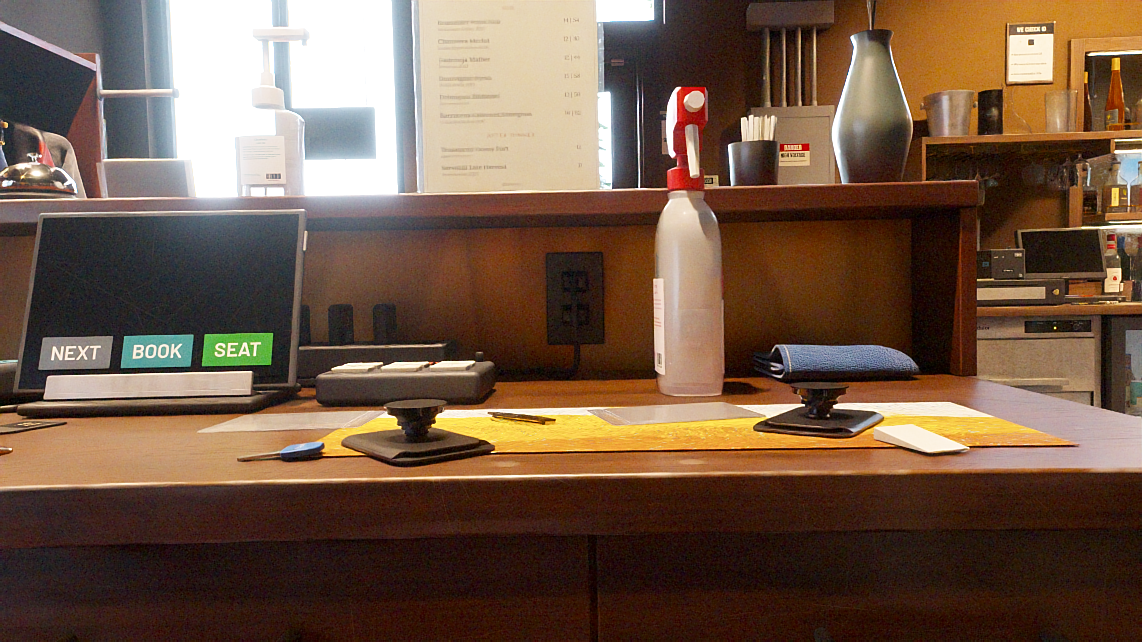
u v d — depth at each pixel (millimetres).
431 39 971
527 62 970
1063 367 3374
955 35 3908
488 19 970
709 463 485
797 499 462
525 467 484
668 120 819
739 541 485
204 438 606
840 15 3911
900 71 3917
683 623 487
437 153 975
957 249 893
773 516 463
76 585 491
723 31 3921
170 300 775
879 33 932
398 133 4030
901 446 519
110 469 507
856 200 881
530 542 486
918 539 483
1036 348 3372
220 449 562
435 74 972
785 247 1024
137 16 3956
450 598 488
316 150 3984
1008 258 3557
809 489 462
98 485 468
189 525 467
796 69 3871
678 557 486
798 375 861
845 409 630
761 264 1026
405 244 1031
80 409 723
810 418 591
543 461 500
